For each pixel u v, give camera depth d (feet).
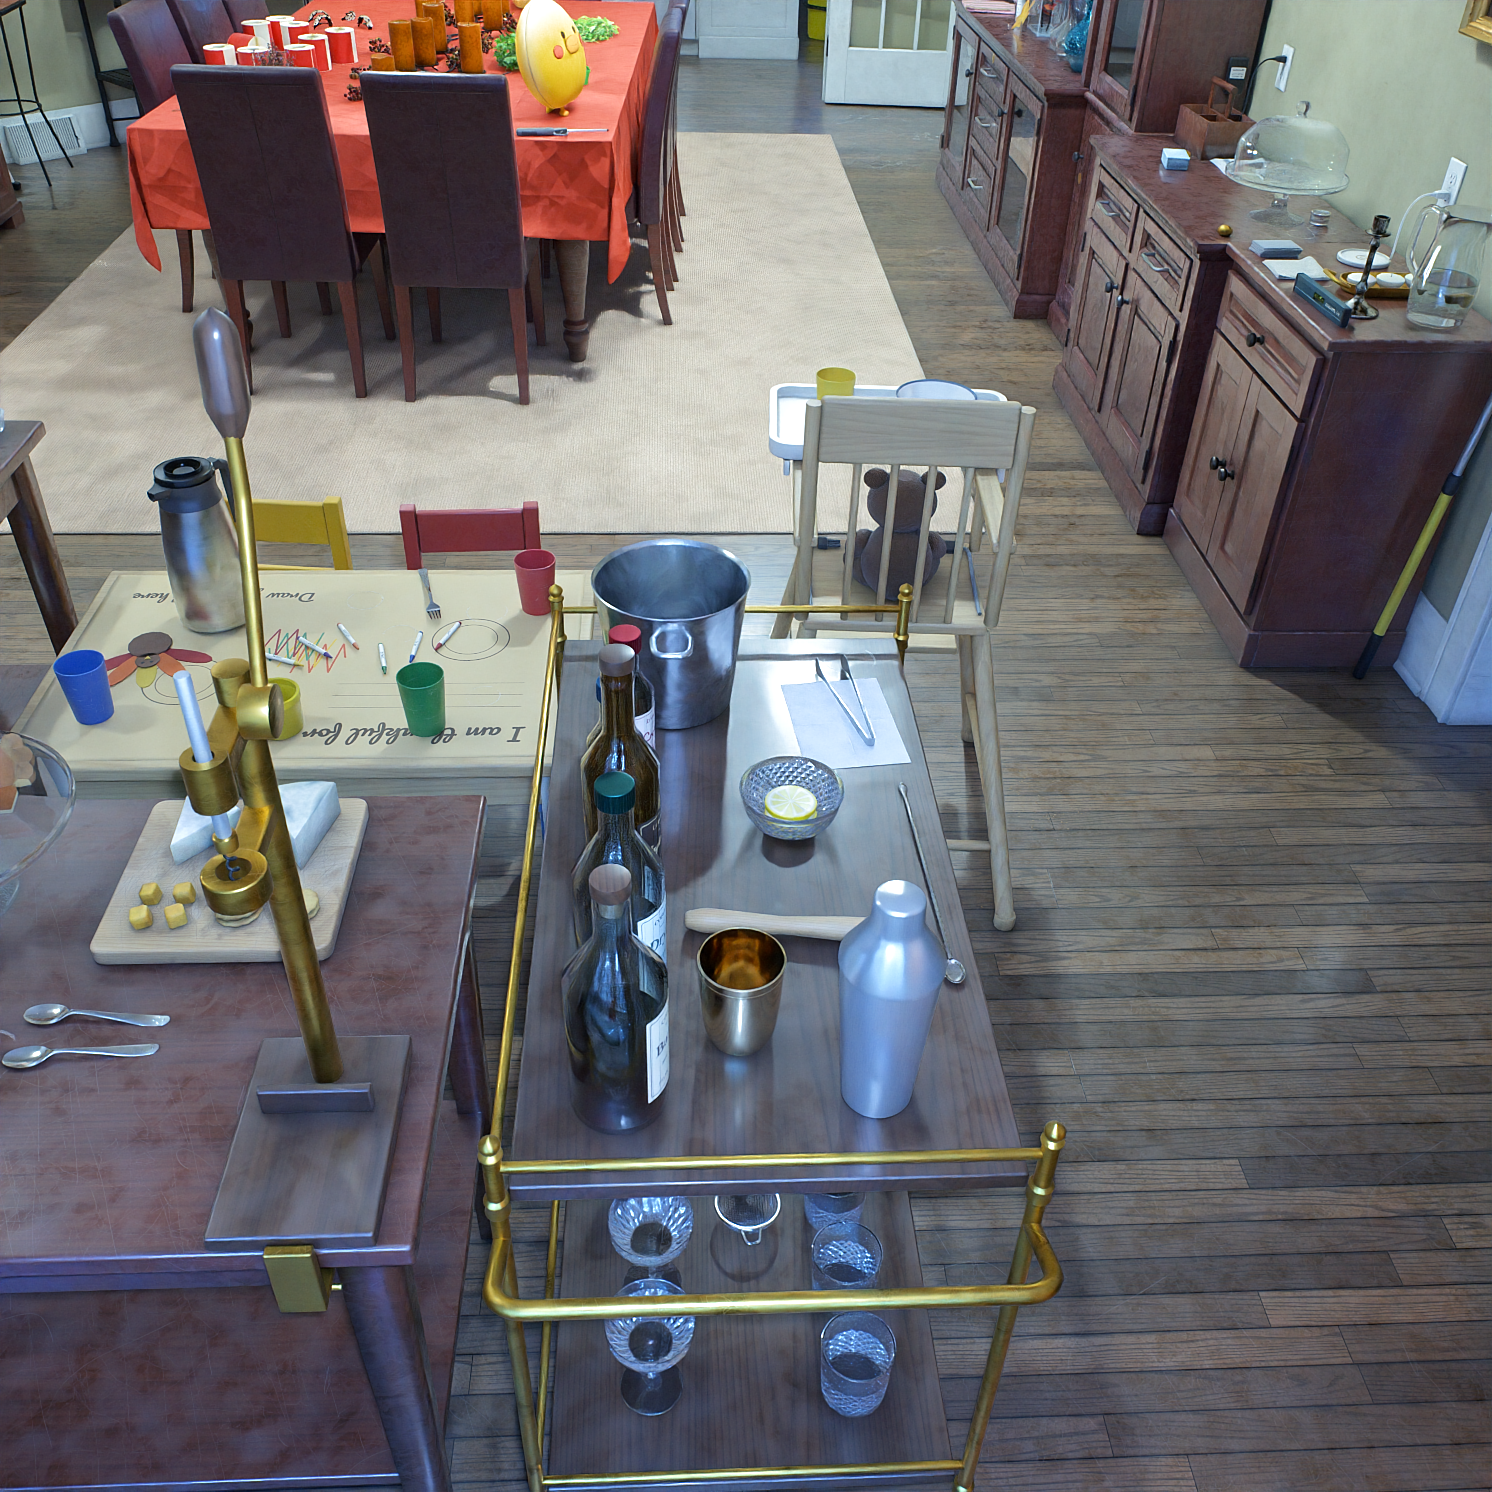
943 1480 4.930
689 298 17.309
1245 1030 7.898
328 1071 4.077
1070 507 13.058
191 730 2.999
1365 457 9.906
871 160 22.905
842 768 5.293
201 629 7.780
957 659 10.911
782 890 4.739
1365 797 9.645
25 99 21.279
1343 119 11.907
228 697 3.252
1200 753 10.004
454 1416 6.006
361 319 16.427
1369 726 10.330
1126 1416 6.085
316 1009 3.921
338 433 13.887
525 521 8.934
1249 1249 6.767
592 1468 4.891
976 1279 6.598
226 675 3.231
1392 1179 7.115
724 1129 3.938
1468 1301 6.574
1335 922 8.630
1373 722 10.373
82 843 5.029
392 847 5.057
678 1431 5.004
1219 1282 6.619
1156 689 10.648
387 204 13.423
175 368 15.098
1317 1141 7.293
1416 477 10.025
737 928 4.123
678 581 5.640
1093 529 12.717
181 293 16.967
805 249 18.996
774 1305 3.560
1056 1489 5.827
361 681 7.491
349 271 13.932
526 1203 6.865
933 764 9.815
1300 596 10.599
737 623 5.291
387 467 13.306
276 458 13.398
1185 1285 6.602
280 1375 5.131
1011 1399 6.133
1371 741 10.179
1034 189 16.234
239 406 2.919
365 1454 4.909
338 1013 4.415
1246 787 9.699
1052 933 8.485
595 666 5.806
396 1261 3.785
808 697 5.662
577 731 5.437
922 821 5.053
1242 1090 7.551
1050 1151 3.700
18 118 21.300
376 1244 3.762
